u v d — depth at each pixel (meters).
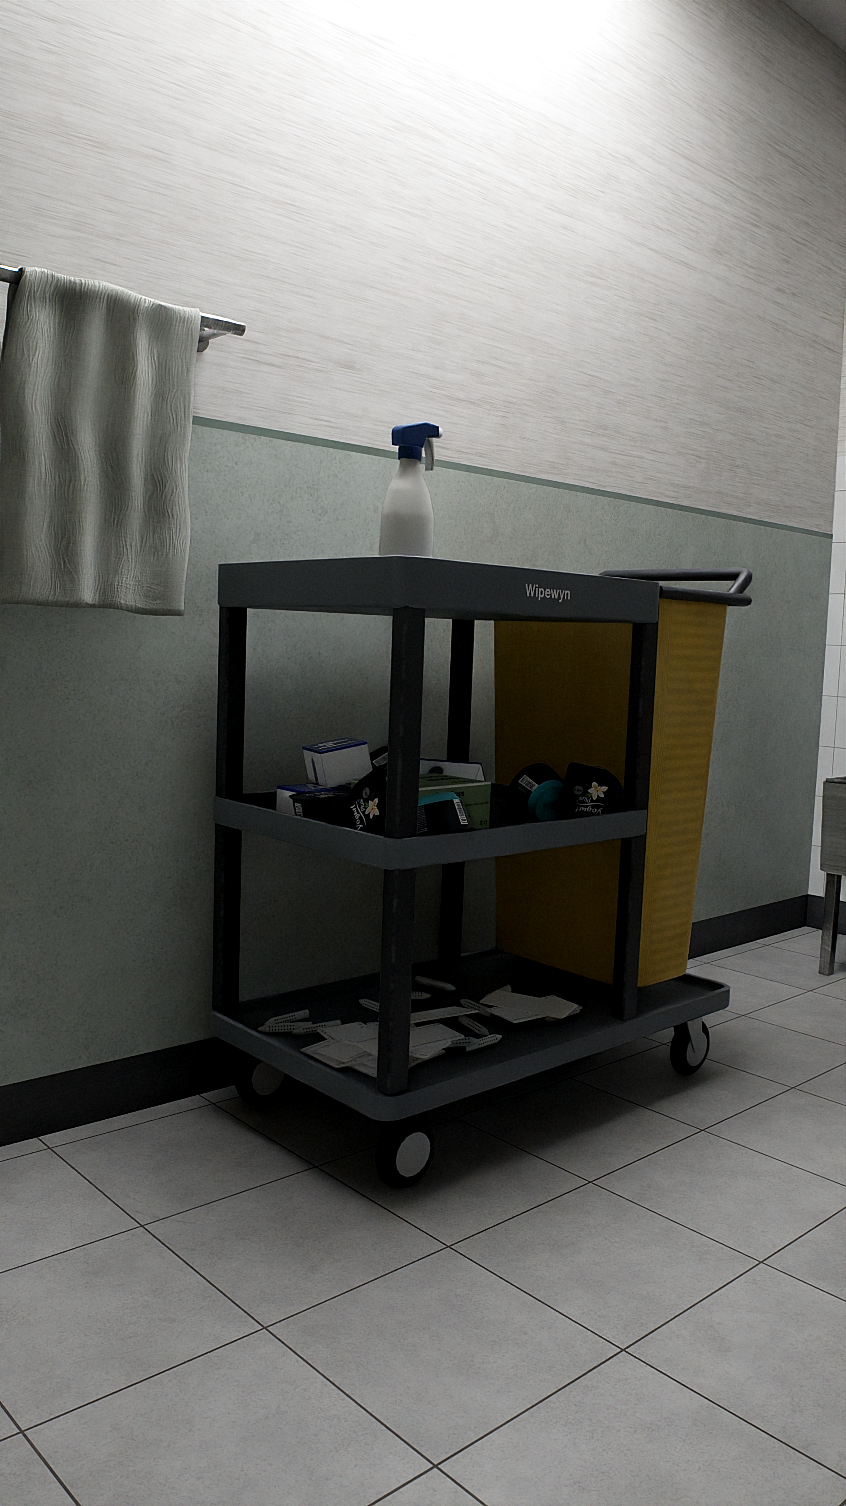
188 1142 1.810
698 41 2.672
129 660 1.833
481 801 1.839
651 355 2.658
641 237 2.594
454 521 2.284
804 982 2.826
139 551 1.698
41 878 1.767
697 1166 1.791
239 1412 1.172
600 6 2.430
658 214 2.628
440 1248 1.520
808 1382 1.251
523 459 2.401
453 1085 1.675
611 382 2.570
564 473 2.492
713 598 2.012
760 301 2.944
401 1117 1.610
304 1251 1.499
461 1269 1.470
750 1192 1.707
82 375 1.593
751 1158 1.825
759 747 3.138
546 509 2.463
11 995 1.751
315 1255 1.490
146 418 1.674
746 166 2.849
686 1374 1.262
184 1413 1.165
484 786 1.840
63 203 1.682
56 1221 1.543
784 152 2.960
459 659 2.218
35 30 1.623
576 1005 2.028
